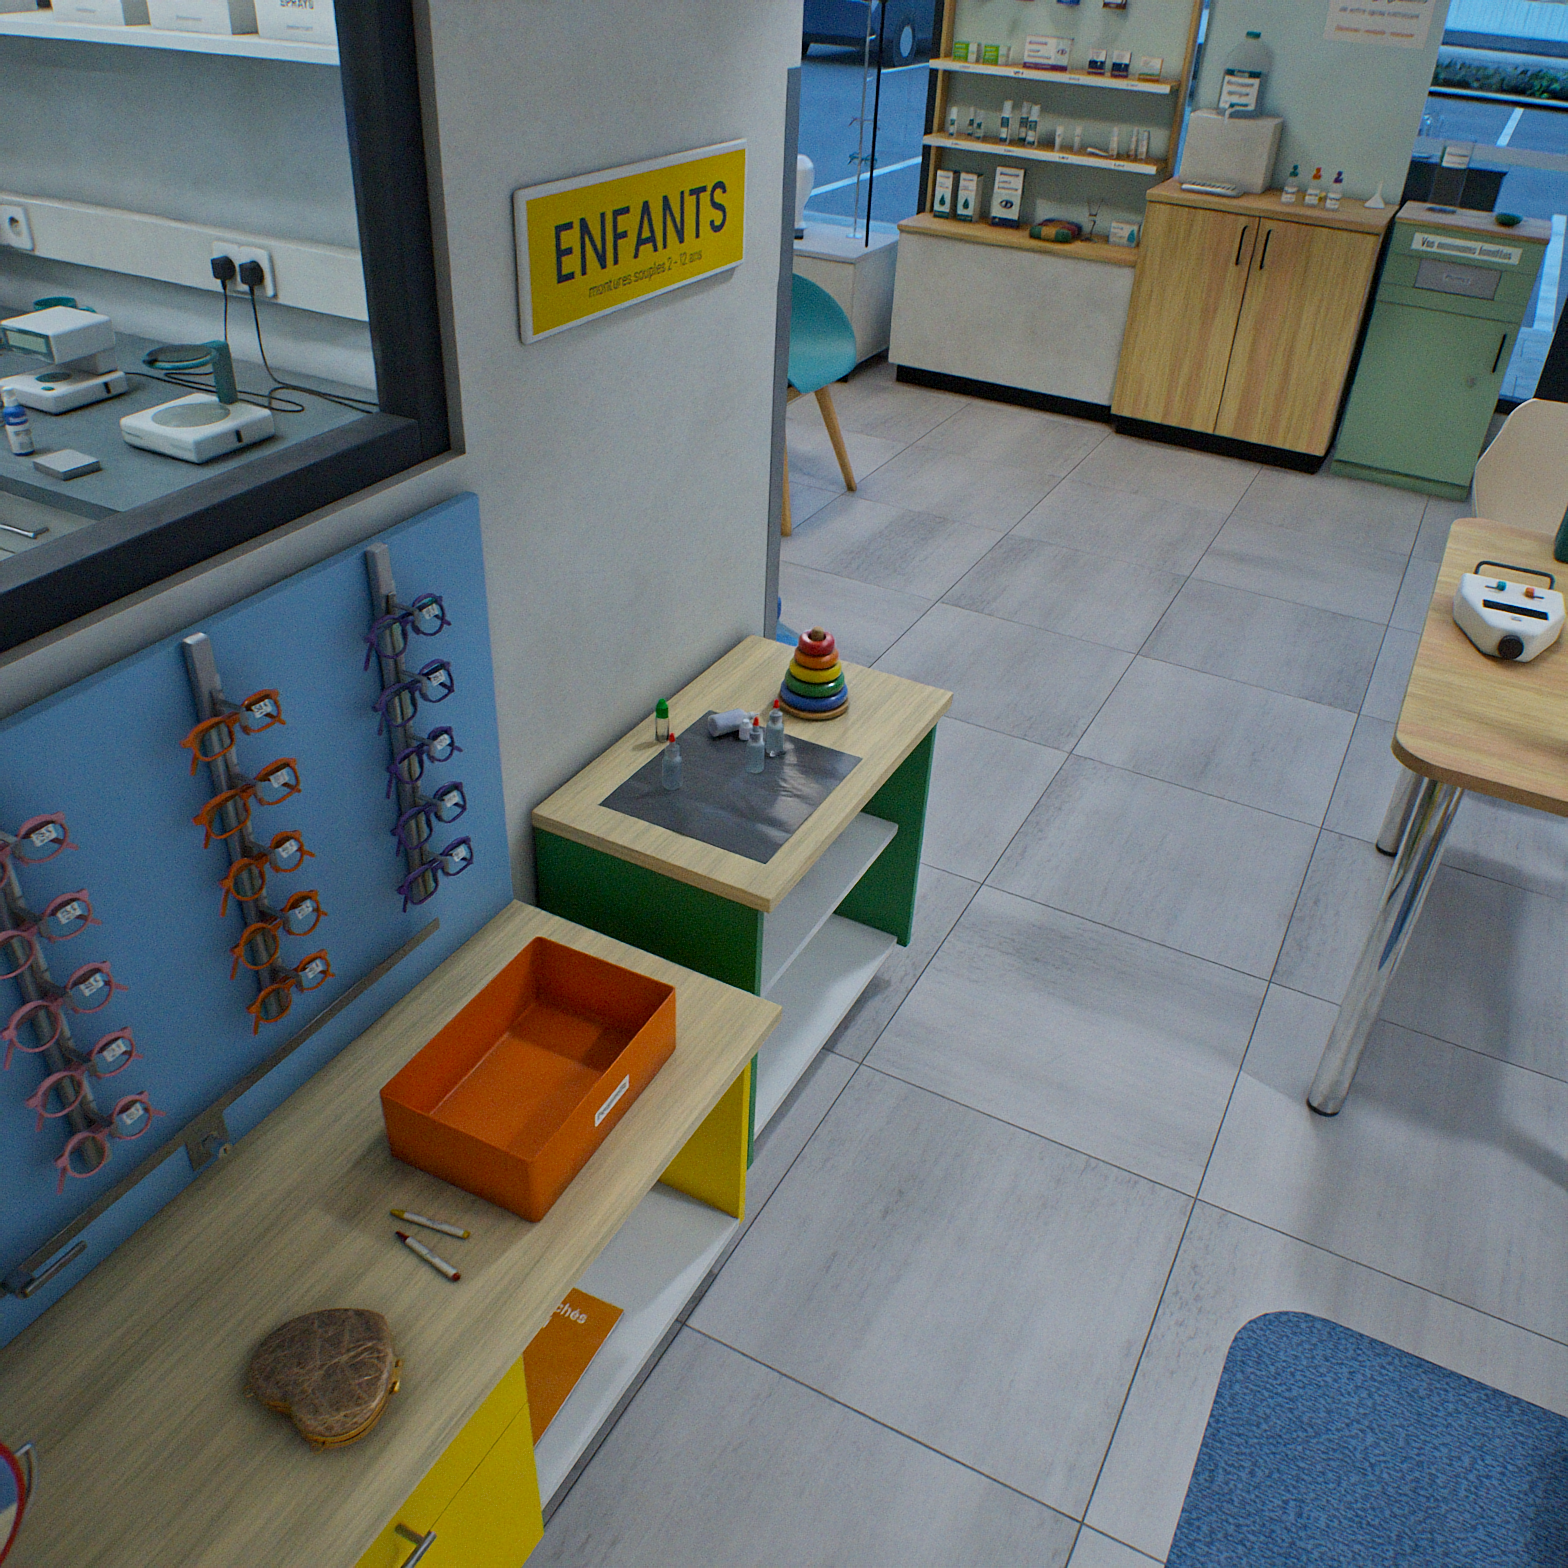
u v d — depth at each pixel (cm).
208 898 133.7
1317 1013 250.6
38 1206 125.1
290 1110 152.9
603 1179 146.9
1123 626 381.9
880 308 563.2
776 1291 195.8
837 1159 216.9
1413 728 192.2
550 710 186.1
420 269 141.3
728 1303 193.8
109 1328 128.6
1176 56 482.0
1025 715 337.7
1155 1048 241.2
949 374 551.9
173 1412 121.9
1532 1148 224.5
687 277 182.1
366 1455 119.6
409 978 169.1
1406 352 463.1
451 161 137.7
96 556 116.5
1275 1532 168.6
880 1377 185.0
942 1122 224.5
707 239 183.7
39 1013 116.8
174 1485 116.2
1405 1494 173.3
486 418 155.3
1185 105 488.2
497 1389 133.7
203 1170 144.7
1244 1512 170.7
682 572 208.1
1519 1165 221.3
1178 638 377.3
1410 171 481.2
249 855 134.0
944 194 530.7
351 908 154.6
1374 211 459.4
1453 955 266.4
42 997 116.1
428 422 149.6
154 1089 134.6
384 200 136.1
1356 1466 176.4
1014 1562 164.4
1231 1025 247.0
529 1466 146.8
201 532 126.0
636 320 176.5
